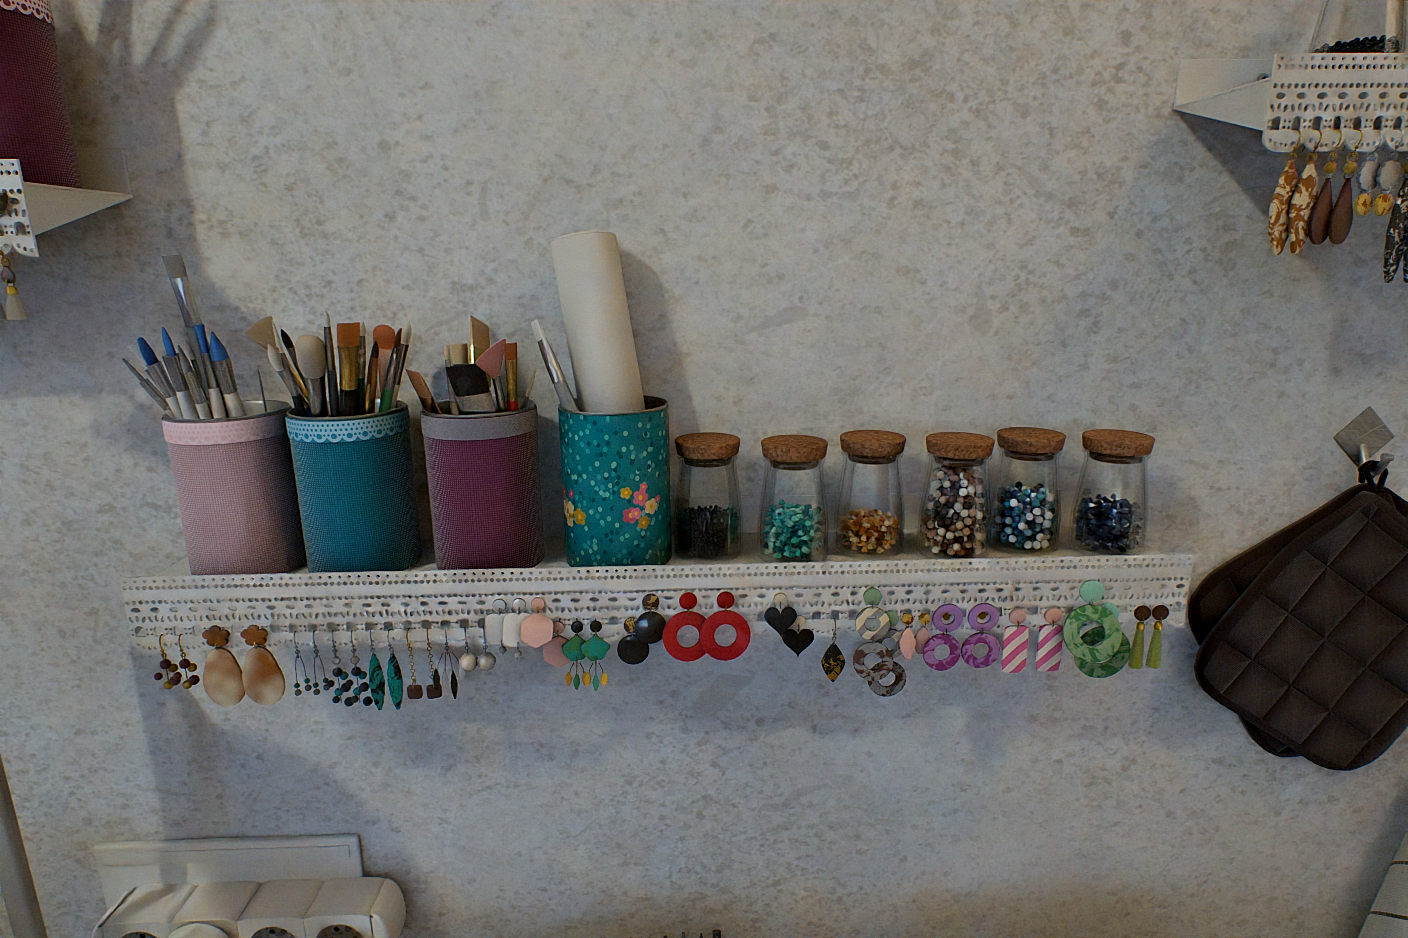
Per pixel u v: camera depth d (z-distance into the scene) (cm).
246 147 56.1
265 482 54.5
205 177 56.5
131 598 53.5
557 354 60.4
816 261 59.4
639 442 53.8
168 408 53.5
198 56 54.6
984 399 62.4
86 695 65.9
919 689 68.5
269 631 54.4
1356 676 67.1
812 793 70.6
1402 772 72.2
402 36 54.8
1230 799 72.3
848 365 61.4
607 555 55.2
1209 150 58.5
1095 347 61.7
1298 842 73.7
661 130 56.8
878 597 55.0
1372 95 48.4
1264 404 63.3
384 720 67.4
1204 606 66.0
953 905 74.1
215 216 57.2
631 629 55.0
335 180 56.9
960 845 72.5
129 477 61.6
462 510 54.1
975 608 55.4
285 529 56.2
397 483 55.6
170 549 63.1
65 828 68.8
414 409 61.1
